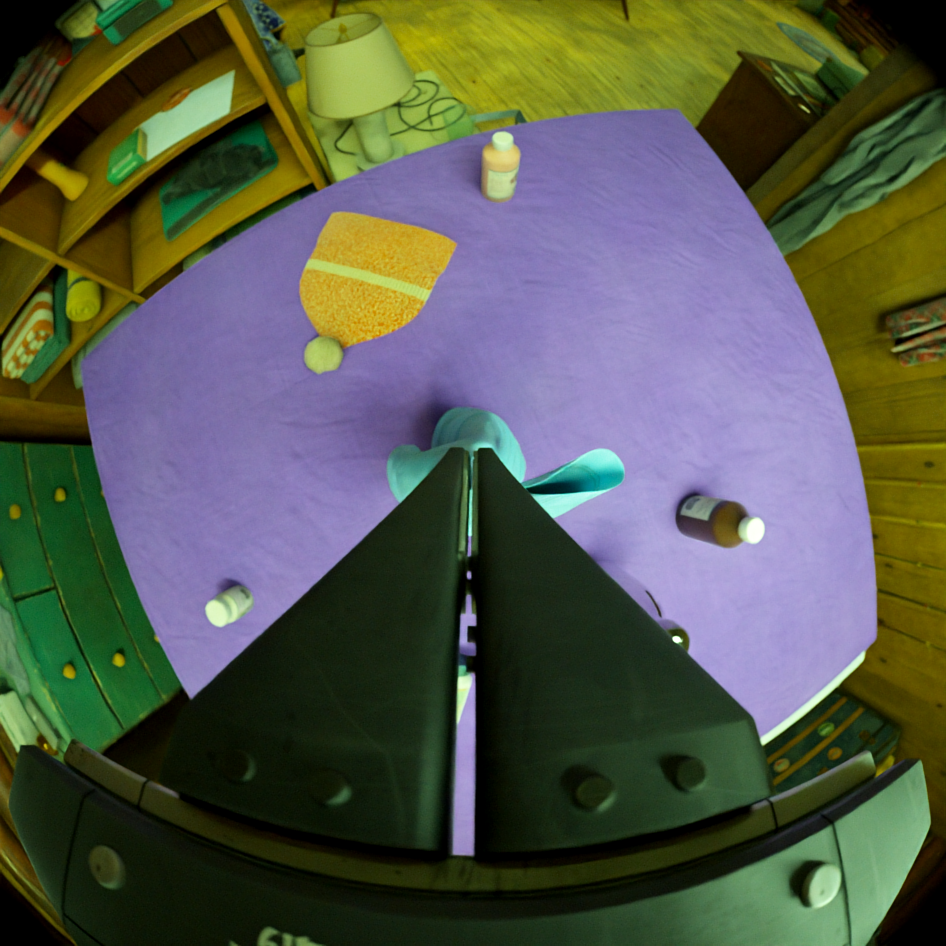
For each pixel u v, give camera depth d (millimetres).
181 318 565
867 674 1224
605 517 577
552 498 179
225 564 578
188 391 569
